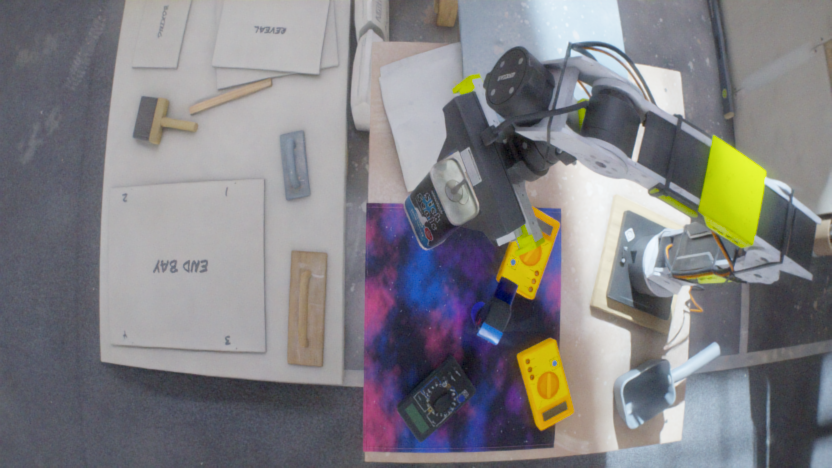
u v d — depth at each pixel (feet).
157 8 5.160
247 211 5.044
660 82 2.915
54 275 5.419
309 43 5.086
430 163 2.769
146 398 5.351
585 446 2.807
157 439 5.327
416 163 2.771
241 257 5.022
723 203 1.319
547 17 2.801
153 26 5.148
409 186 2.832
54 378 5.355
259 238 5.031
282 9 5.106
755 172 1.310
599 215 2.873
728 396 5.341
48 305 5.400
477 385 2.825
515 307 2.846
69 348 5.375
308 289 4.998
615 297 2.743
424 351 2.834
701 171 1.349
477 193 1.603
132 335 4.983
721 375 5.355
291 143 4.875
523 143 1.686
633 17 5.562
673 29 5.559
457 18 5.550
